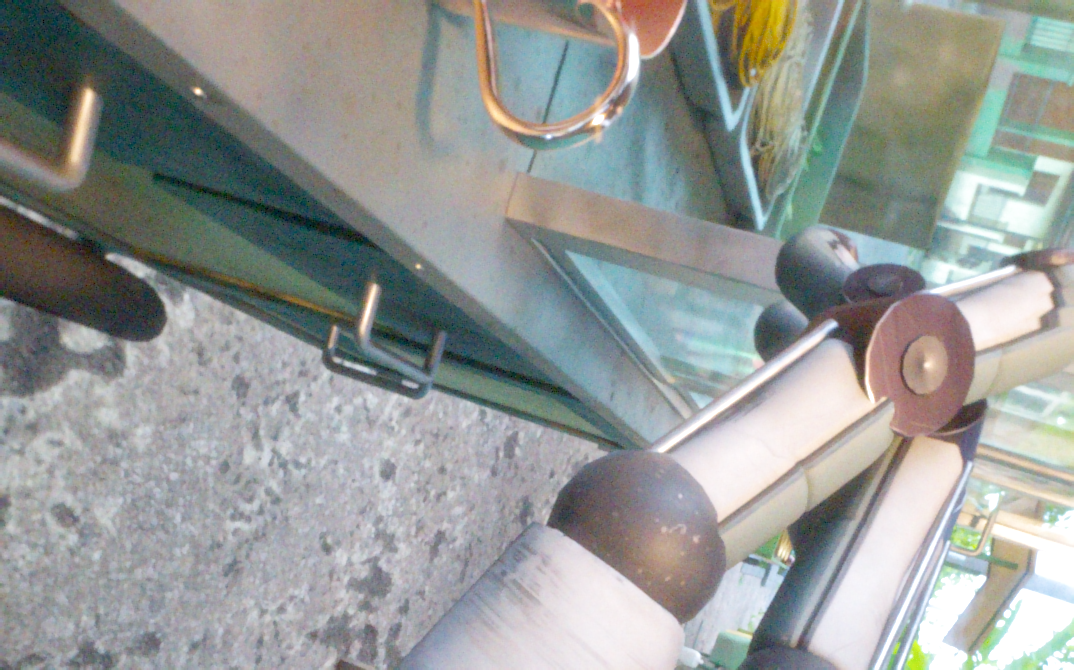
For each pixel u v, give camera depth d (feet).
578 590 0.310
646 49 1.052
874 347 0.338
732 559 0.345
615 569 0.318
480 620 0.314
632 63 0.913
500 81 0.948
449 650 0.313
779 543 15.790
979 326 0.366
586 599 0.310
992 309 0.369
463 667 0.306
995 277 0.379
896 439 0.413
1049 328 0.372
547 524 0.340
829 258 0.514
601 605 0.310
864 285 0.492
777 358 0.352
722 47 1.818
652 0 1.083
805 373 0.347
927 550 0.404
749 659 0.364
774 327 0.602
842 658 0.357
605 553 0.318
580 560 0.313
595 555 0.319
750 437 0.339
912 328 0.342
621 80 0.911
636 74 0.919
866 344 0.338
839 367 0.345
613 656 0.310
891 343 0.340
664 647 0.324
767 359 0.616
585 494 0.324
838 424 0.343
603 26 0.942
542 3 0.958
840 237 0.539
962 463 0.434
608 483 0.321
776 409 0.343
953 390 0.356
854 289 0.491
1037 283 0.372
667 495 0.319
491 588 0.321
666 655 0.327
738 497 0.333
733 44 1.732
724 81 1.939
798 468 0.338
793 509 0.347
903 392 0.348
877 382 0.342
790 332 0.594
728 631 24.886
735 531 0.334
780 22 1.776
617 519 0.315
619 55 0.918
